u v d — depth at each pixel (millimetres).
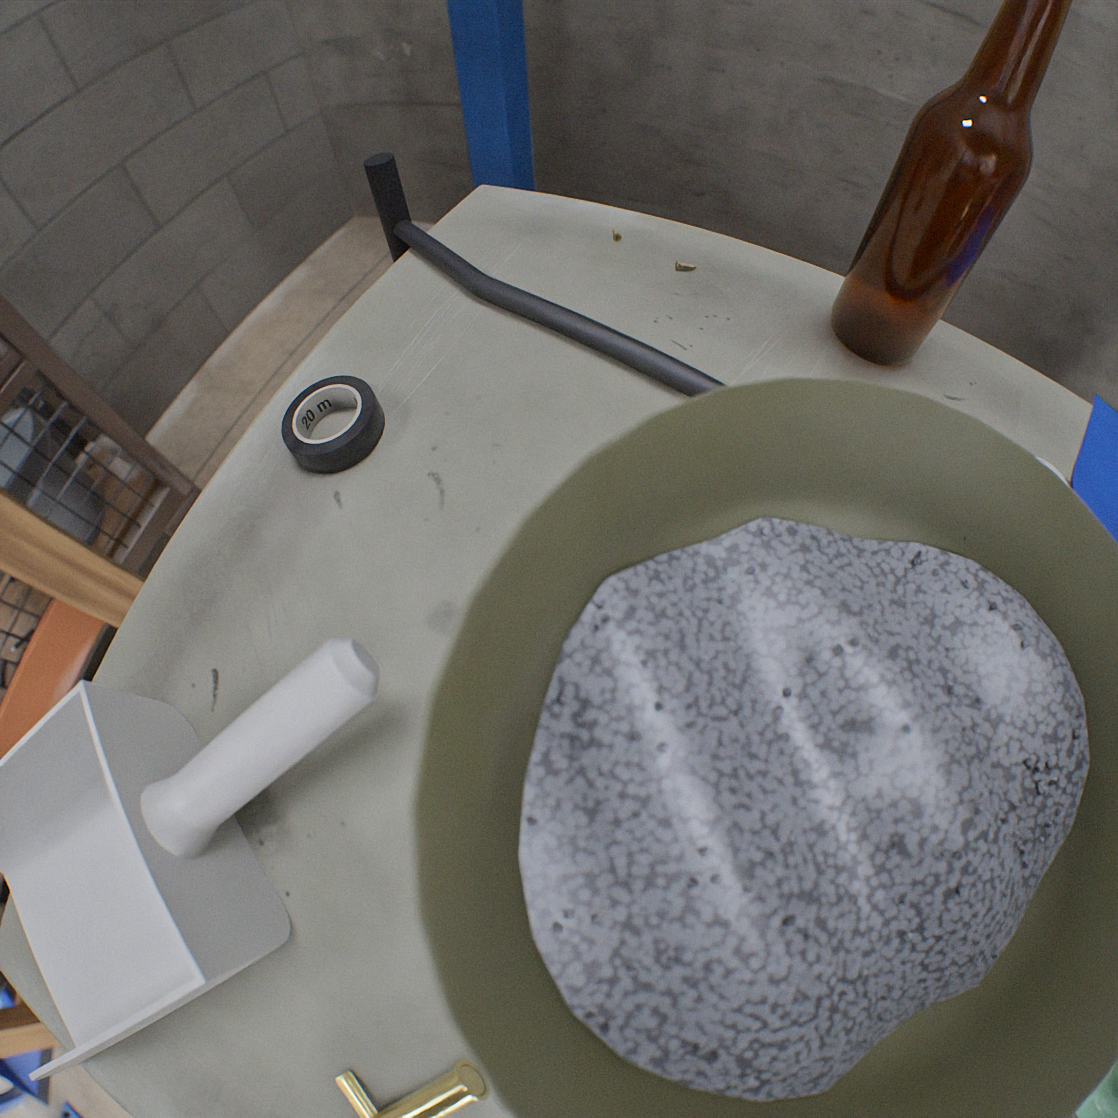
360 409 256
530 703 170
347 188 1370
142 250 866
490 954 113
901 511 195
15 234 561
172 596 235
